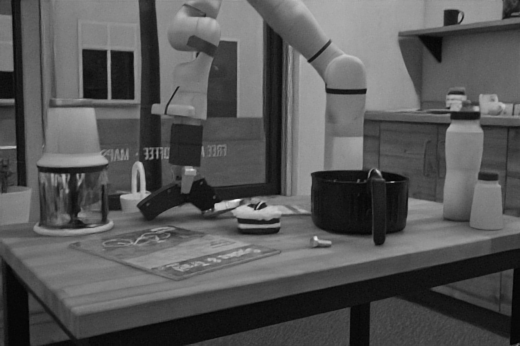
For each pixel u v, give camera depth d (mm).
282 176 3337
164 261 909
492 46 3244
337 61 1420
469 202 1242
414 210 1377
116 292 778
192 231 1116
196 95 1230
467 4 3362
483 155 2614
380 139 3123
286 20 1420
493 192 1171
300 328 2670
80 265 902
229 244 1019
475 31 3220
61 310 752
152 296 764
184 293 778
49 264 906
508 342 2534
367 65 3415
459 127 1239
